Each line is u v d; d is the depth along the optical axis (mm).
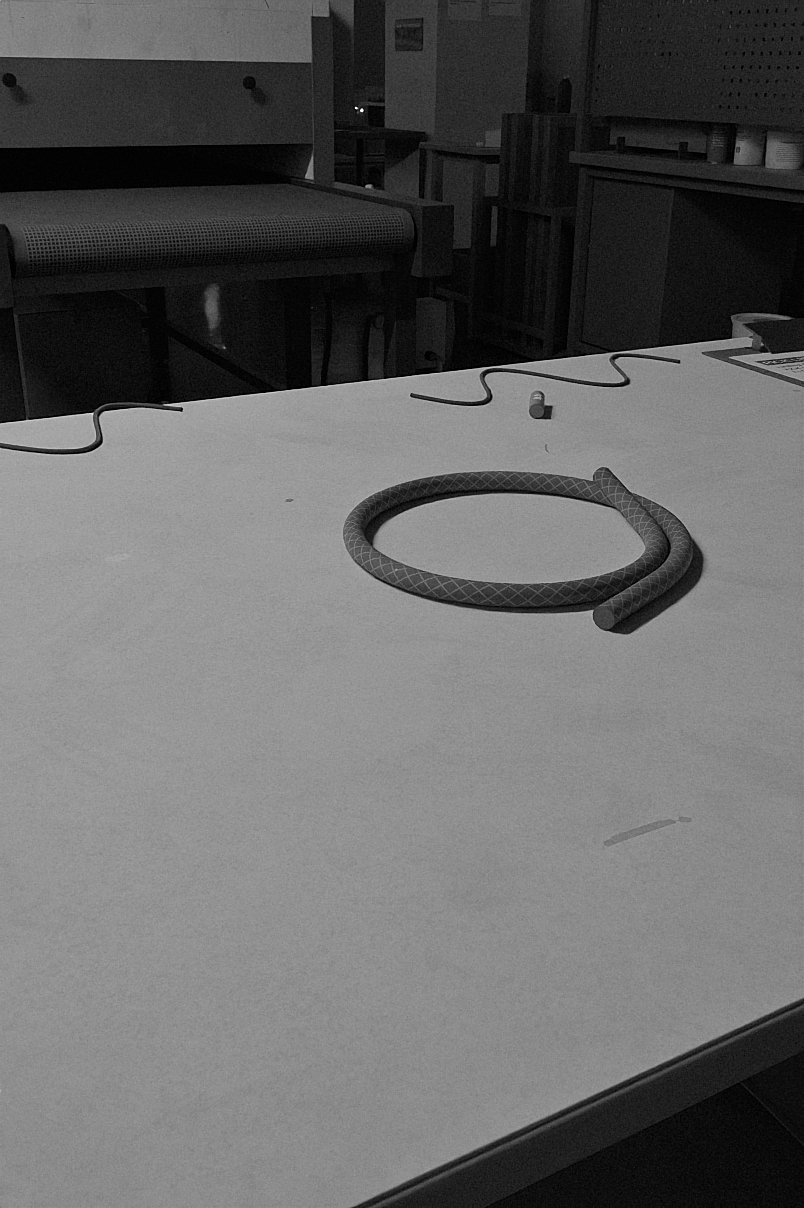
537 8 12714
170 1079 368
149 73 2894
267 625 669
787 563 765
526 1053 379
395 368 2896
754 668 629
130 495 868
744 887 459
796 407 1128
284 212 2604
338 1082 367
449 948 424
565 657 637
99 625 665
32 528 803
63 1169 337
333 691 599
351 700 590
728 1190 1272
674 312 4182
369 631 663
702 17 3666
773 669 628
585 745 554
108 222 2397
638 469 943
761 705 592
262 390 3746
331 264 2744
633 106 4018
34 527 805
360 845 480
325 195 2971
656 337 4199
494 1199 354
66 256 2339
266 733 560
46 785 517
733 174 3635
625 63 4014
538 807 507
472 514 841
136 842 480
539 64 12973
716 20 3617
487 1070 373
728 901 451
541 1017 394
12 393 2473
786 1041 403
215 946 424
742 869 469
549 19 12719
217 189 3076
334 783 521
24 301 3850
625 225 4235
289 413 1082
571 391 1172
